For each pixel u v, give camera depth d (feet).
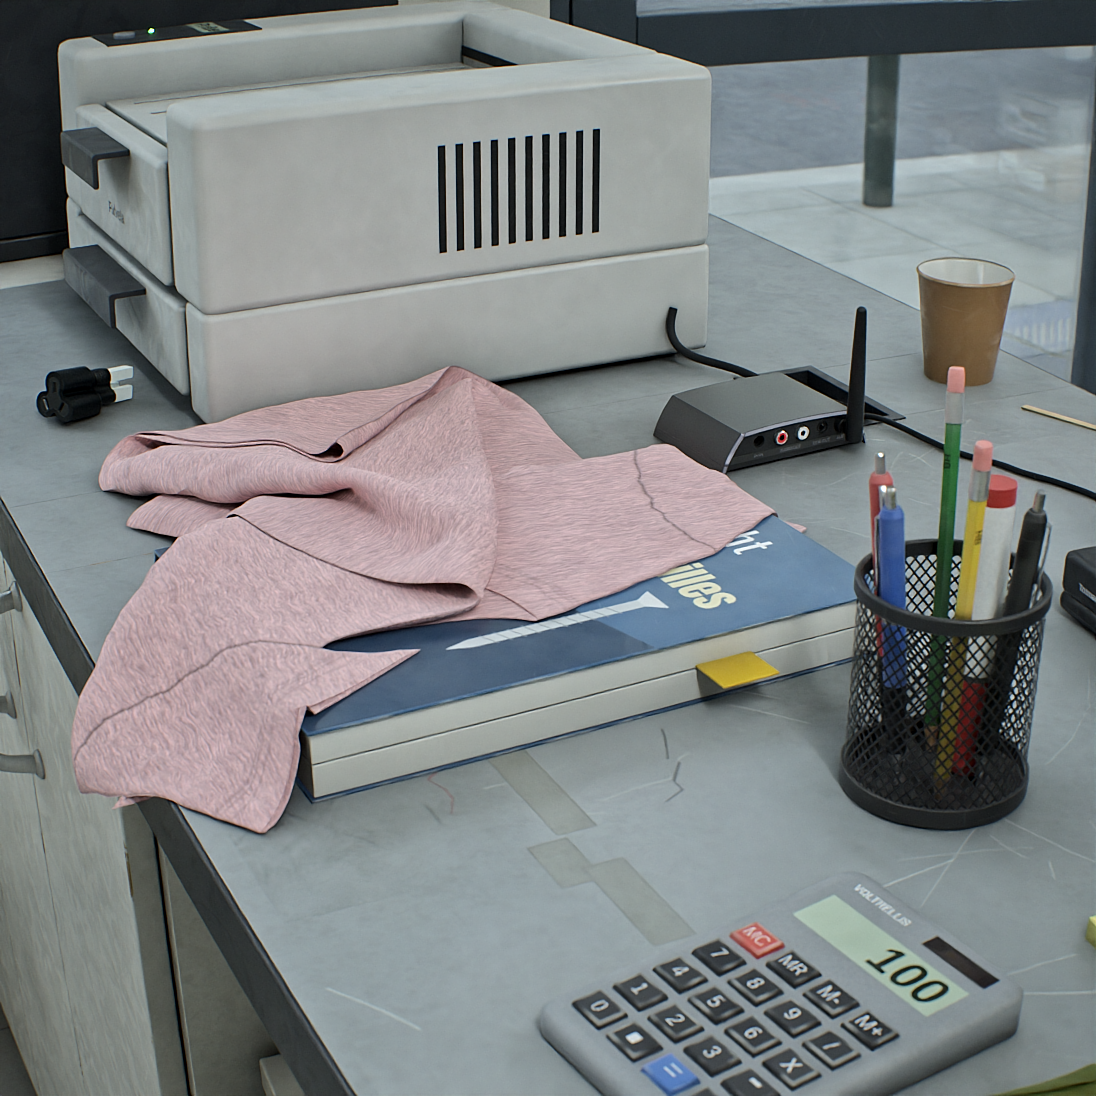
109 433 3.999
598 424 4.040
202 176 3.731
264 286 3.877
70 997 4.692
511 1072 2.172
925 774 2.604
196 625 2.947
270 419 3.896
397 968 2.352
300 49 4.708
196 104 3.804
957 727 2.712
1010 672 2.551
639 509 3.335
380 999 2.294
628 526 3.270
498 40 4.695
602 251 4.206
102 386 4.119
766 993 2.210
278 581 3.055
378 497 3.199
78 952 4.371
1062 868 2.542
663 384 4.265
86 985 4.371
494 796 2.720
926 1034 2.138
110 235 4.372
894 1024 2.158
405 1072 2.170
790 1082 2.069
